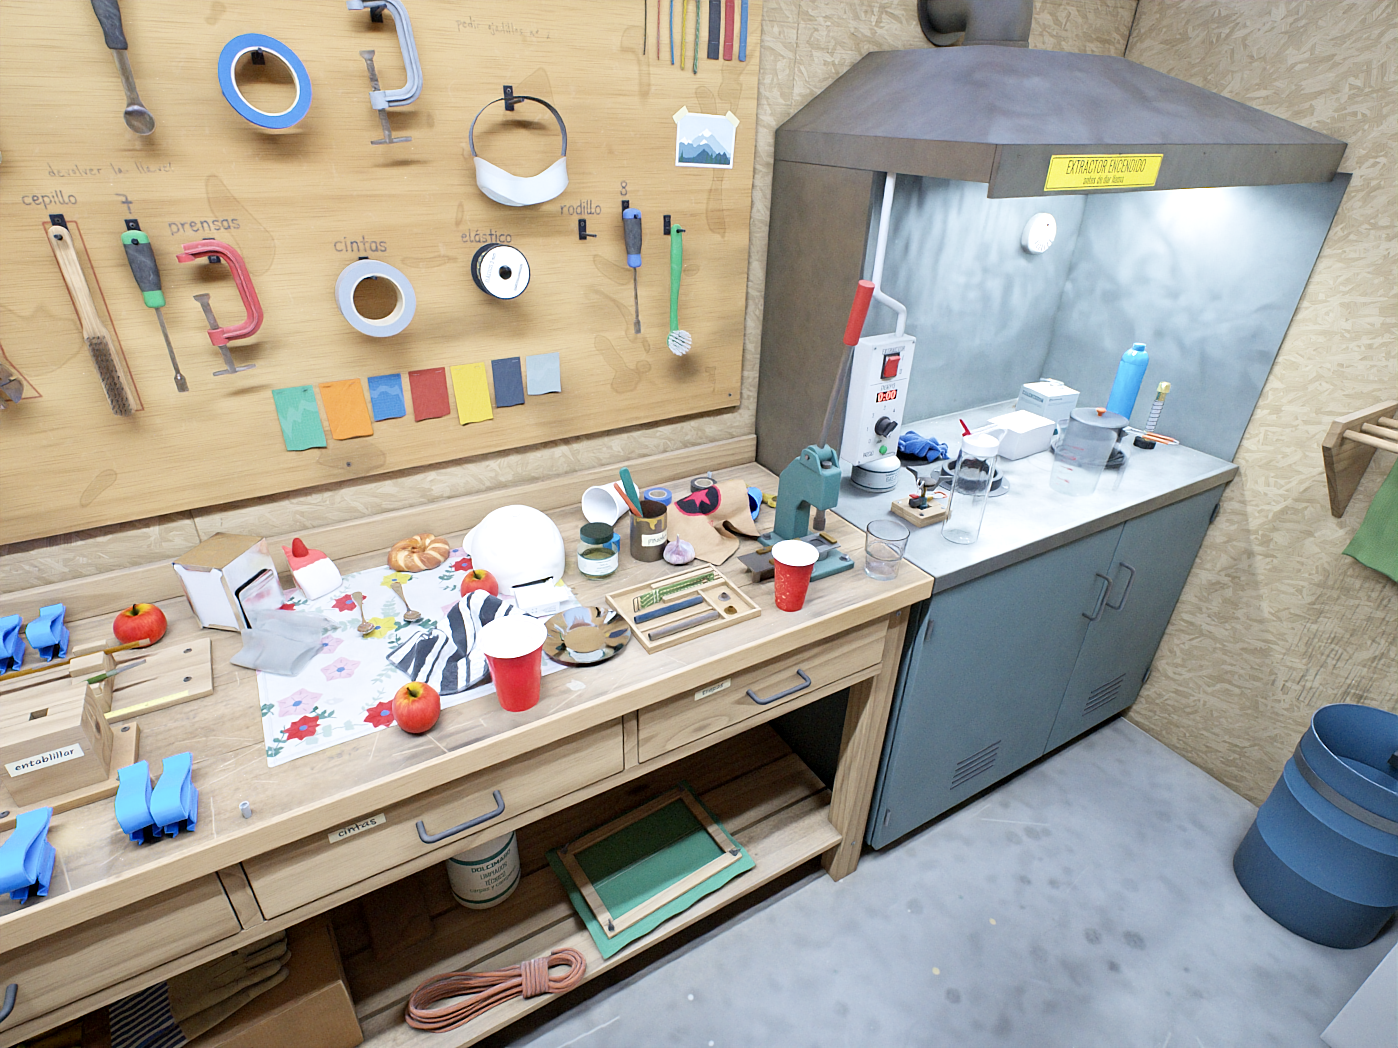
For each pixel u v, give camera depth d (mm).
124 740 997
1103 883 1861
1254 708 2024
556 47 1234
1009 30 1456
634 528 1417
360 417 1330
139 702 1065
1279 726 1980
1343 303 1659
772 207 1584
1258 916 1794
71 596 1224
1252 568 1947
